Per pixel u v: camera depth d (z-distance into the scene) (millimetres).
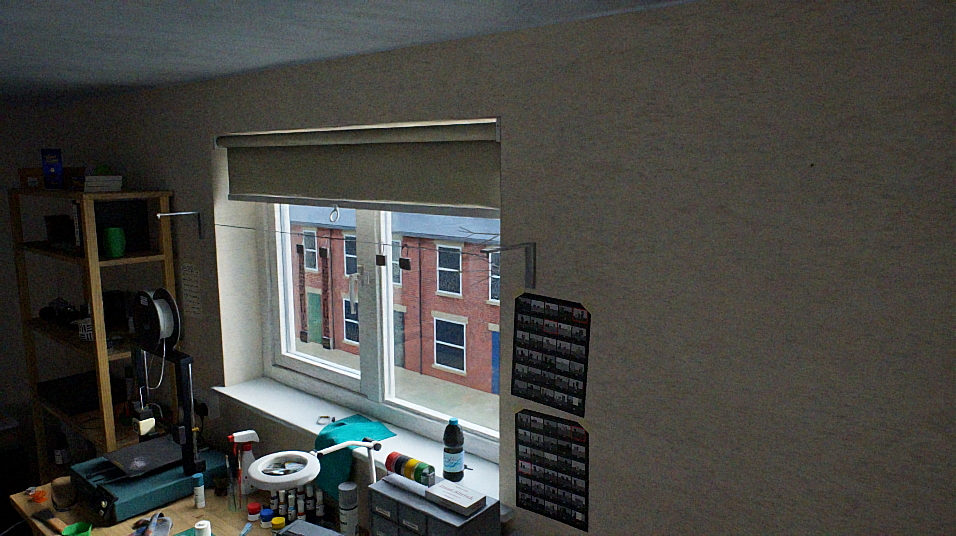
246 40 1577
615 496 1398
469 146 1605
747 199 1148
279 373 2490
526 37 1404
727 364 1207
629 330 1329
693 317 1239
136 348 2297
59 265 3474
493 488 1688
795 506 1157
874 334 1045
